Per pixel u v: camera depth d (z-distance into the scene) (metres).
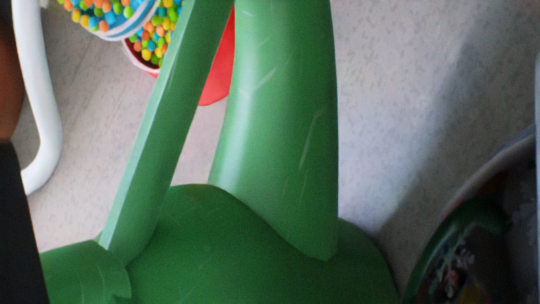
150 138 0.352
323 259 0.396
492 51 0.424
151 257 0.357
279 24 0.372
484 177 0.295
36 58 0.254
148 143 0.352
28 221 0.098
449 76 0.433
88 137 0.545
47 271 0.334
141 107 0.527
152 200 0.357
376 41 0.455
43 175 0.327
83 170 0.544
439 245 0.292
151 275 0.354
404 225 0.436
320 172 0.389
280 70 0.377
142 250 0.359
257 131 0.381
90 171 0.541
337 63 0.465
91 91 0.548
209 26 0.358
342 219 0.439
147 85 0.526
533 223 0.271
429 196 0.431
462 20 0.433
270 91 0.378
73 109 0.554
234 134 0.386
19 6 0.243
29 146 0.569
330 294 0.391
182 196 0.377
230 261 0.362
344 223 0.433
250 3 0.372
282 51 0.375
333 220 0.401
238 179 0.384
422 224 0.431
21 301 0.094
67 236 0.544
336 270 0.400
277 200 0.383
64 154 0.553
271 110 0.379
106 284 0.341
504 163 0.294
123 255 0.353
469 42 0.430
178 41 0.353
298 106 0.380
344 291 0.398
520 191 0.279
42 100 0.268
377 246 0.442
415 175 0.436
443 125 0.432
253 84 0.380
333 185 0.398
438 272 0.286
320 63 0.381
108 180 0.533
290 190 0.383
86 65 0.553
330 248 0.400
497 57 0.422
